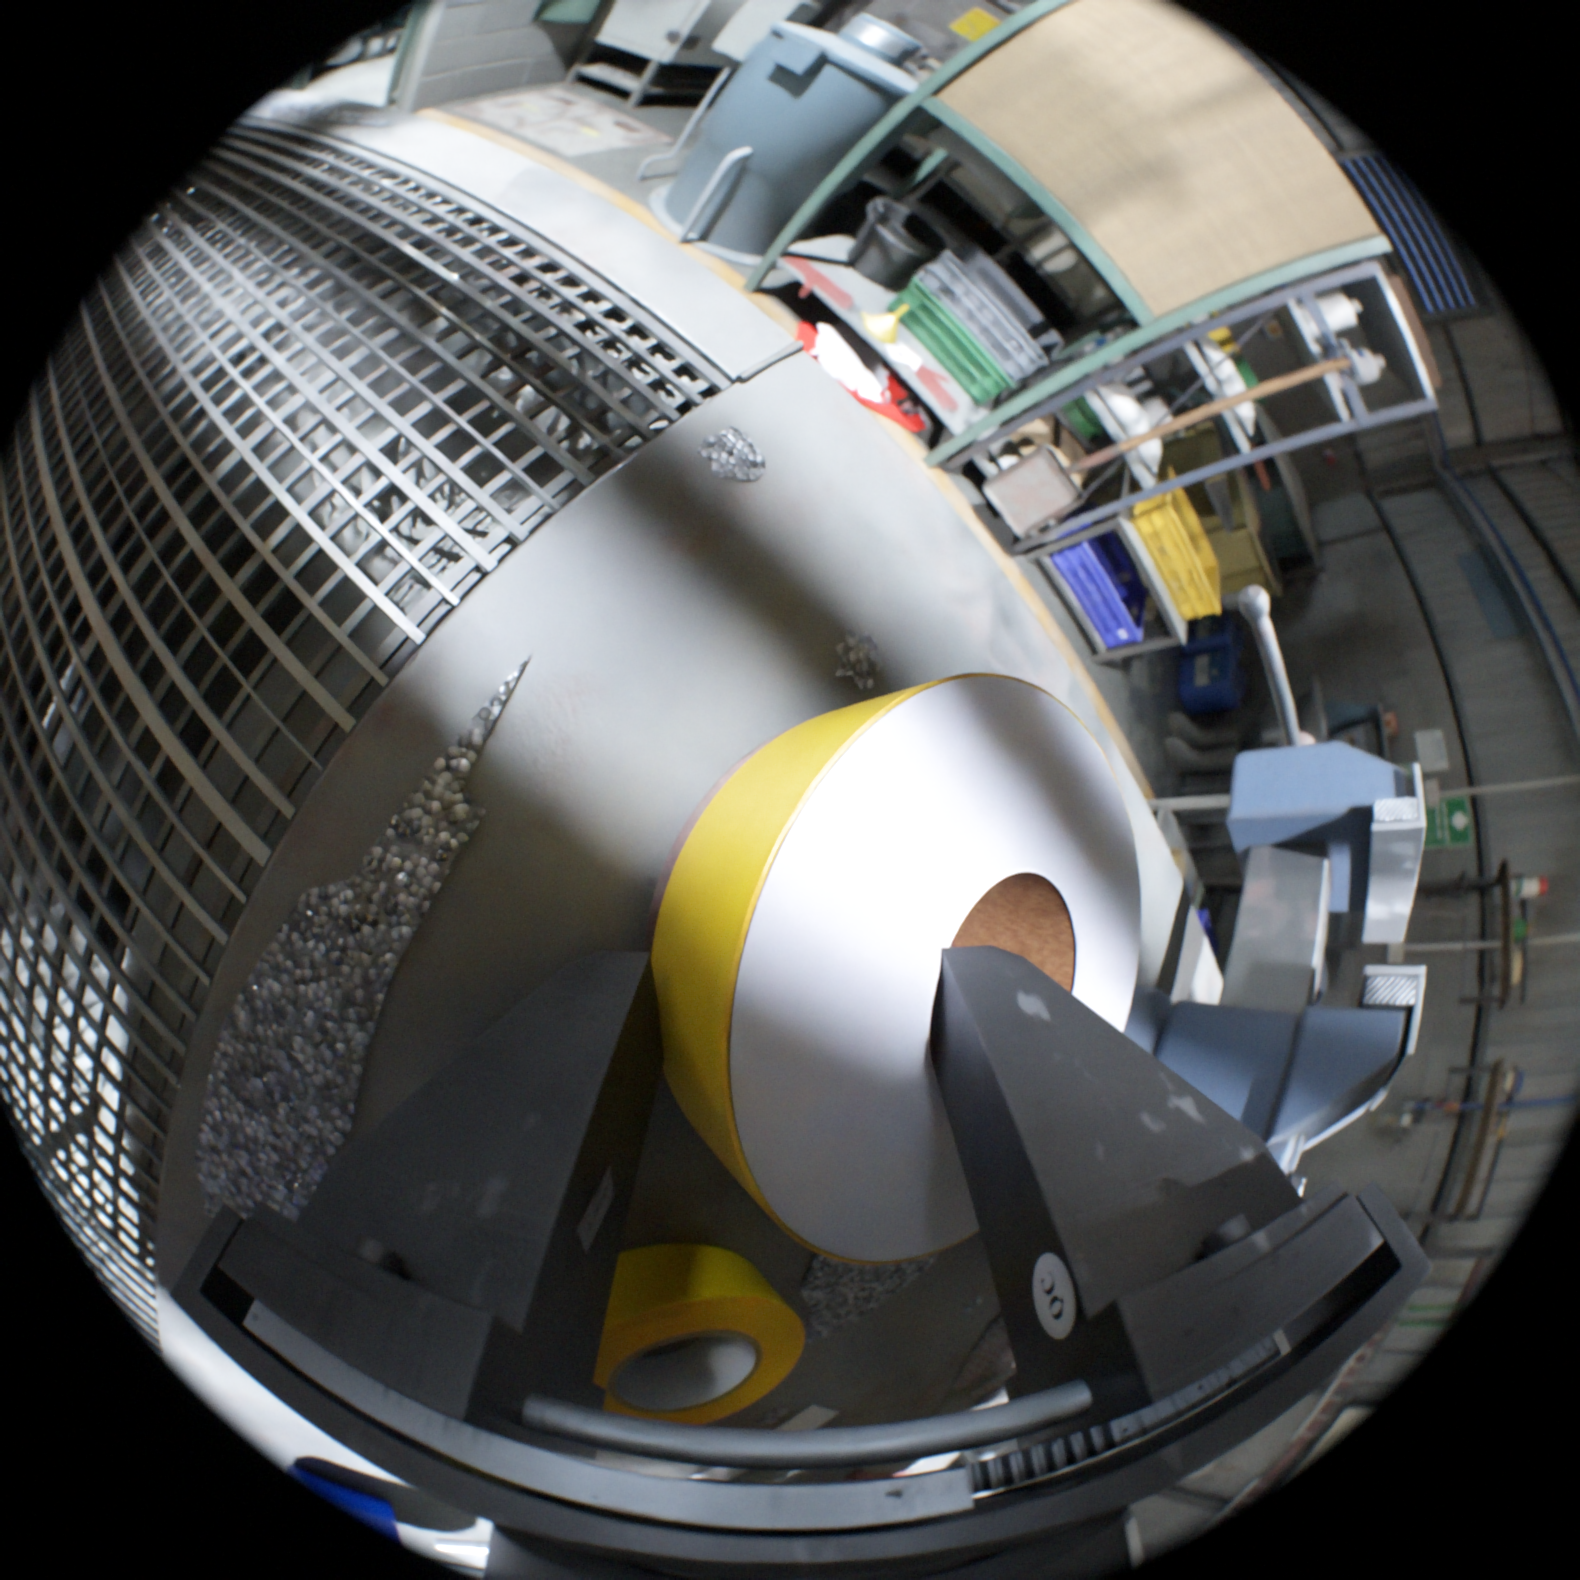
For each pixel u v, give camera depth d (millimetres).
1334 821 174
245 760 71
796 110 610
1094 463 1162
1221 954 1695
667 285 127
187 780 63
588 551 114
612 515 117
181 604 61
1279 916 191
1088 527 1454
